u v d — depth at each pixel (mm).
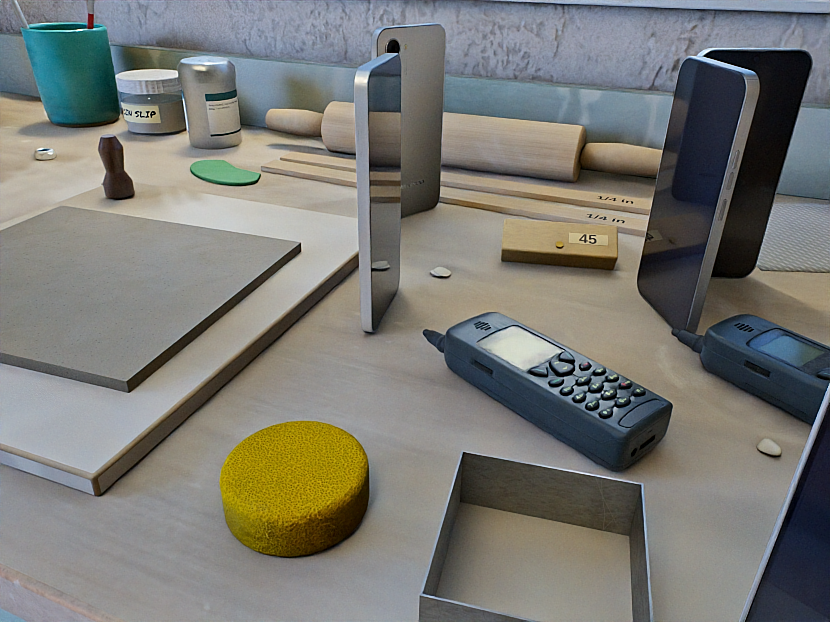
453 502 281
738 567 276
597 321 455
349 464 291
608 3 703
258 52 913
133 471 320
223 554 278
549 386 338
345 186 701
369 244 398
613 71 744
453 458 331
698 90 402
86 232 525
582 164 709
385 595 261
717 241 399
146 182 701
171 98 886
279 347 420
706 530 293
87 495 306
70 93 870
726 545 286
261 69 878
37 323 400
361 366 402
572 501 288
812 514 184
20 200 646
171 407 343
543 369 349
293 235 547
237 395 375
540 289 496
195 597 259
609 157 690
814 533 186
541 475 286
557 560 277
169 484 313
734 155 373
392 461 329
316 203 654
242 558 276
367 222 391
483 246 567
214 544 282
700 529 293
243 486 279
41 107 999
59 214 558
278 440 305
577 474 281
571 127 698
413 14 805
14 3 843
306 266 495
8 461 318
